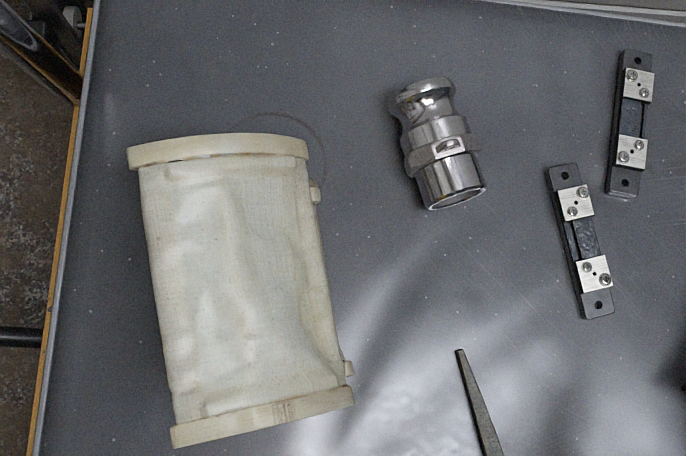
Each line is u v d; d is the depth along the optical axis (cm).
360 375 63.6
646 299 69.2
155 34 64.9
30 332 81.4
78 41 104.7
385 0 69.3
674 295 69.7
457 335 65.5
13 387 105.6
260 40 66.4
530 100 70.1
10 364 106.0
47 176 110.7
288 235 51.1
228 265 47.4
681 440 67.8
